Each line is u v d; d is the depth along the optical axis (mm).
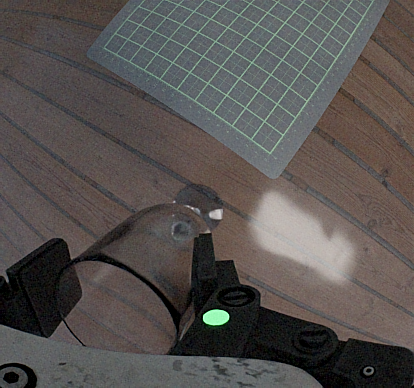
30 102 302
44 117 301
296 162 271
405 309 273
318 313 290
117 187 299
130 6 264
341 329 290
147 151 289
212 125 275
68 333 350
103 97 287
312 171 270
